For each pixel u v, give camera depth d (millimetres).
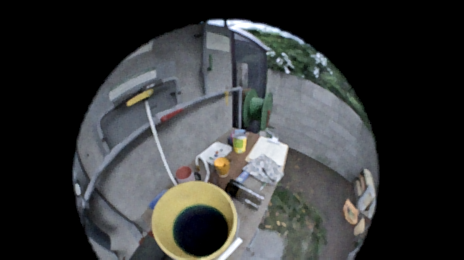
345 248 667
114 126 224
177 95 362
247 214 486
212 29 201
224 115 814
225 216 359
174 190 322
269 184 584
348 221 977
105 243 166
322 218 1177
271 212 1348
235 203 523
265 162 671
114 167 281
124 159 321
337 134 1315
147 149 411
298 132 1885
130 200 394
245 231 436
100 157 208
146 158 423
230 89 627
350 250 543
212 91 587
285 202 1419
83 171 121
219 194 321
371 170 760
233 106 1105
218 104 696
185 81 400
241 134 704
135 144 343
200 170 656
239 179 584
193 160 711
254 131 1961
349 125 976
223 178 616
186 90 438
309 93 1230
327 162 1809
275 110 1870
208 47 331
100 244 168
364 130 632
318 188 1519
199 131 664
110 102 155
